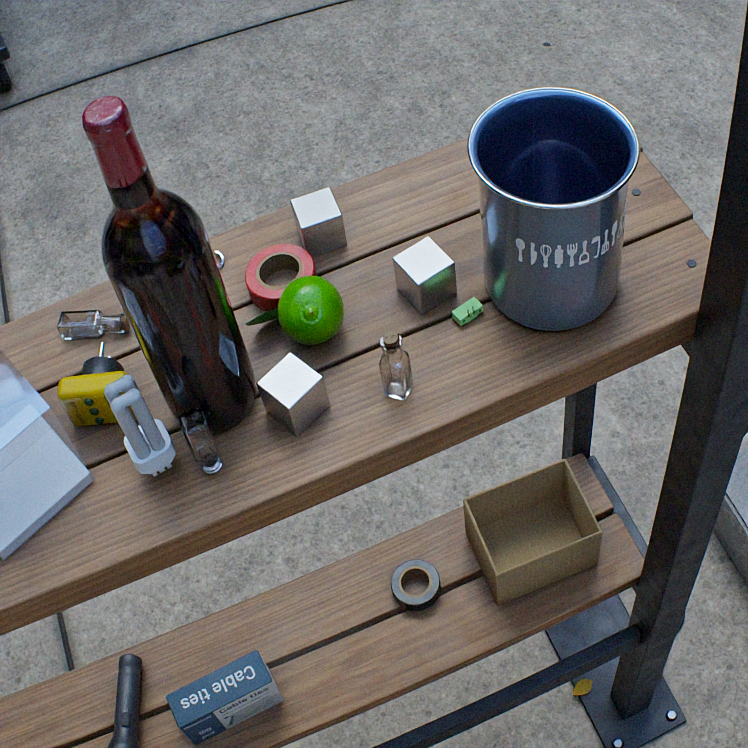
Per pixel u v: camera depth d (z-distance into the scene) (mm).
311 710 1209
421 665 1227
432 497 1850
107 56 2752
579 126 798
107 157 611
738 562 1673
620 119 756
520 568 1197
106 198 2407
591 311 820
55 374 876
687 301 841
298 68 2598
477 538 1238
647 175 928
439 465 1886
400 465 820
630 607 1683
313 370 797
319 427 813
